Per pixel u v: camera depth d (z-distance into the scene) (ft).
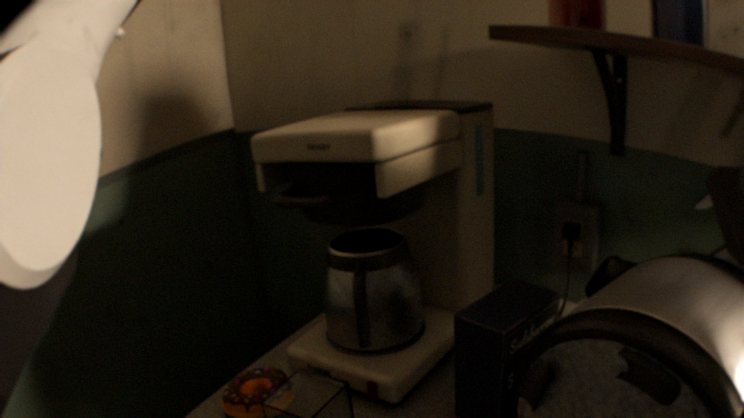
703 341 1.165
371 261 2.105
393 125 1.610
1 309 0.327
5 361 0.344
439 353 2.457
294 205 1.751
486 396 2.044
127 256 3.158
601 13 1.539
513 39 1.578
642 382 1.193
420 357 2.329
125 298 3.268
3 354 0.339
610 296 1.394
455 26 2.288
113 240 3.000
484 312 1.932
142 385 3.653
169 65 2.731
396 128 1.615
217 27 2.885
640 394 1.262
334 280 2.190
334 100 2.976
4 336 0.338
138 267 3.279
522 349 1.968
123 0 0.475
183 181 3.336
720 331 1.212
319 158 1.708
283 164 1.988
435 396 2.358
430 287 2.592
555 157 2.546
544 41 1.529
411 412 2.279
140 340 3.513
